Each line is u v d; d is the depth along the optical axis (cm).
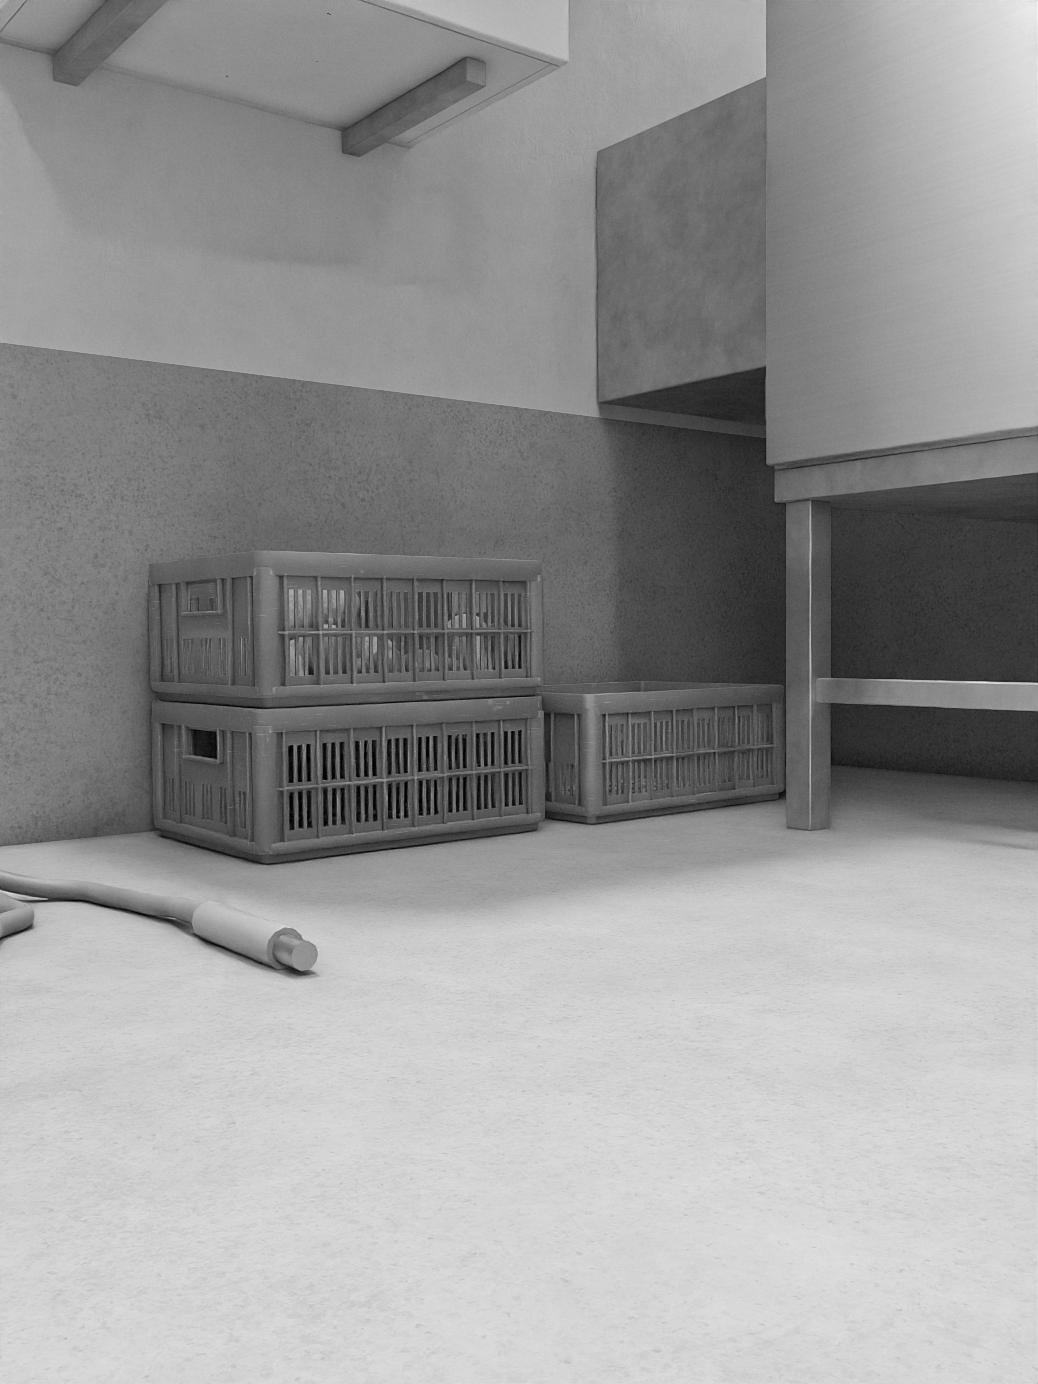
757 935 107.8
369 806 151.4
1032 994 89.4
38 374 159.7
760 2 235.3
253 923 100.7
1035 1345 45.5
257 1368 44.5
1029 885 127.8
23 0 145.5
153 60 160.9
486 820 160.9
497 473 202.7
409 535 193.2
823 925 111.2
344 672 154.2
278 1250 53.1
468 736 159.7
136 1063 76.8
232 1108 69.2
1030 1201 57.0
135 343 167.0
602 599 216.7
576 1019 84.7
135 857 149.8
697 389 202.2
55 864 145.6
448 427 196.8
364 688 149.5
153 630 163.0
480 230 199.3
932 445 147.5
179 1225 55.5
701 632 231.1
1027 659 215.4
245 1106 69.5
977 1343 45.6
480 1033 81.9
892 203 148.3
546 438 208.4
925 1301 48.5
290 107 175.6
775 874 135.1
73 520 162.9
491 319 201.1
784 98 159.8
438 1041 80.4
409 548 193.2
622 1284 50.0
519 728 164.5
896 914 115.3
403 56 160.5
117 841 161.8
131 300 166.5
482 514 201.2
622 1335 46.4
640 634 222.2
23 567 159.3
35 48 157.4
